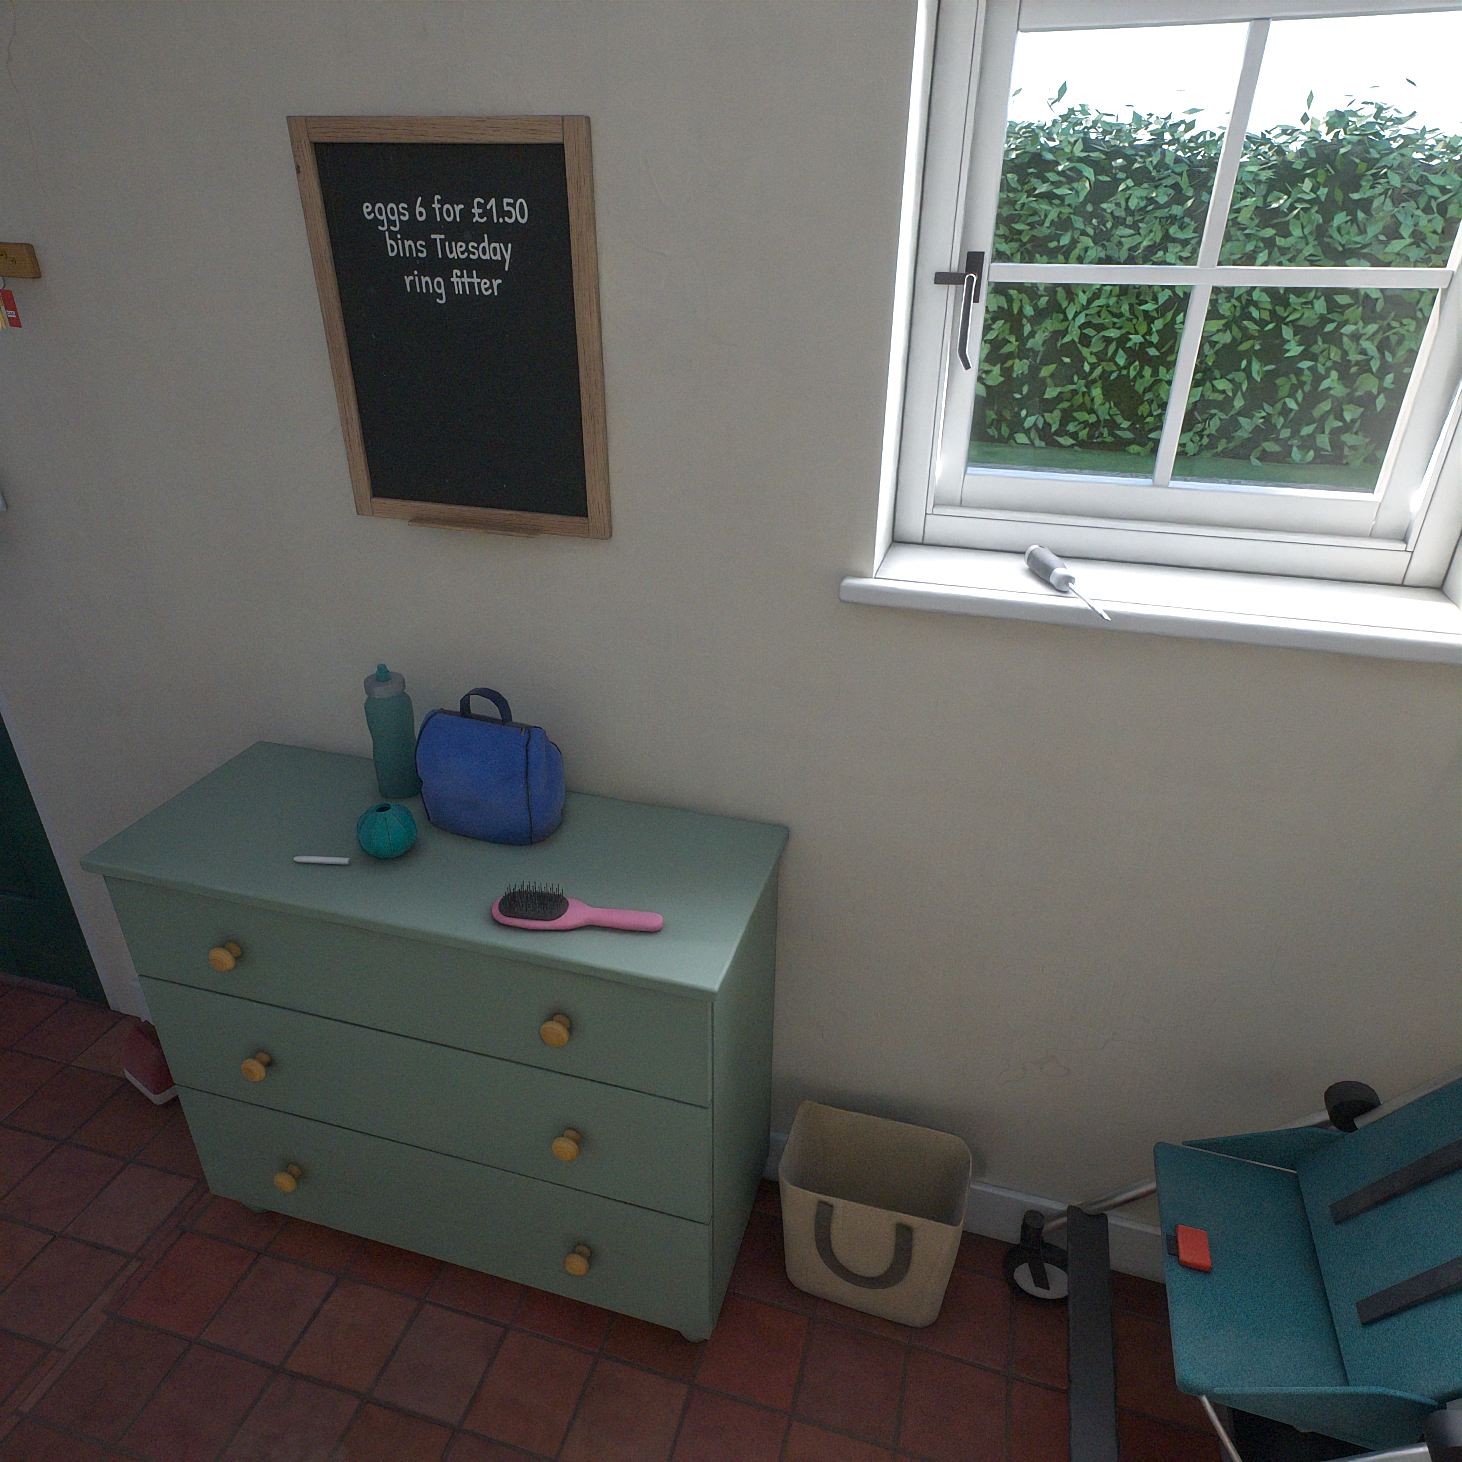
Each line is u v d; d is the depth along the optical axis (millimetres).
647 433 1338
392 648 1619
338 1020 1476
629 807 1576
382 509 1484
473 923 1323
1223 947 1439
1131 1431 1539
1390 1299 1143
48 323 1527
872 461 1271
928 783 1454
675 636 1463
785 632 1411
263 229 1364
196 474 1575
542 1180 1508
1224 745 1308
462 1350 1635
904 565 1380
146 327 1483
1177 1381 1157
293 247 1363
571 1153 1404
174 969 1526
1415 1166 1217
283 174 1323
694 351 1273
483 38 1183
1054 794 1406
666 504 1376
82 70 1338
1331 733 1263
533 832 1467
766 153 1152
